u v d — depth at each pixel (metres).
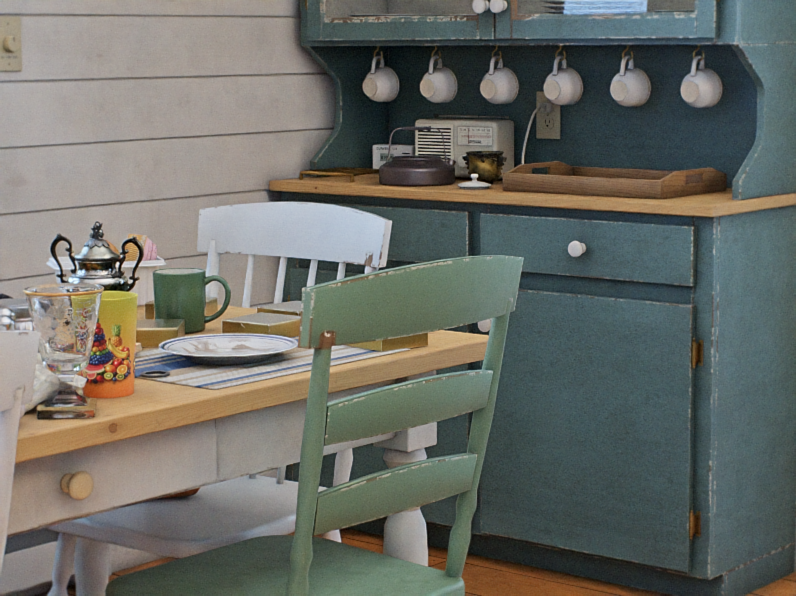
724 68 4.309
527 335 4.231
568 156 4.603
